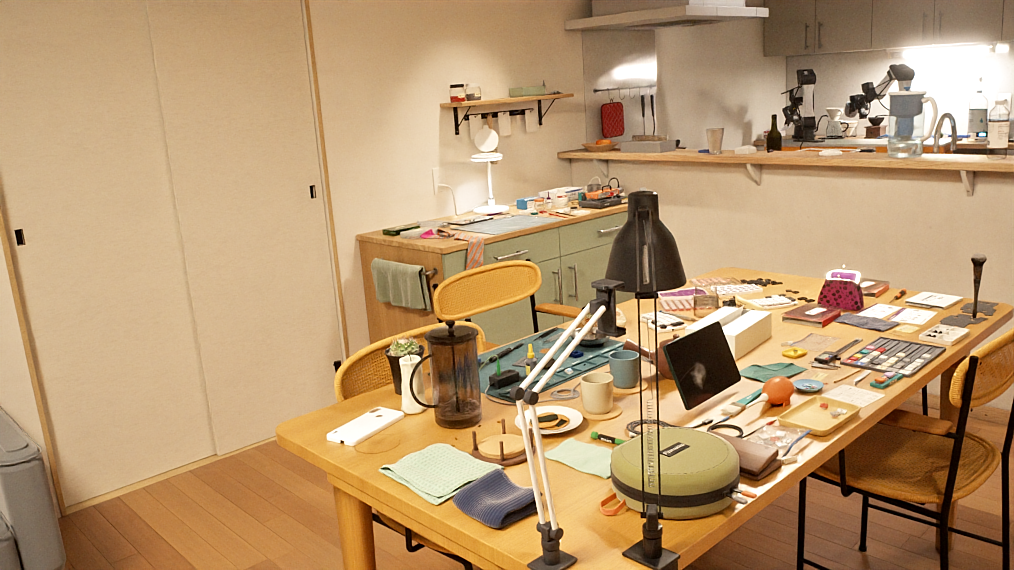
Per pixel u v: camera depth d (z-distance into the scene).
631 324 2.214
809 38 5.348
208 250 3.132
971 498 2.589
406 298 3.269
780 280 2.563
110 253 2.914
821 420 1.528
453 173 3.883
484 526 1.248
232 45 3.088
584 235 3.690
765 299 2.304
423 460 1.456
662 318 2.197
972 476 1.873
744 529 2.514
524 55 4.093
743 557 2.369
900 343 1.912
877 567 2.272
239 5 3.085
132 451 3.060
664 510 1.221
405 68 3.617
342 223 3.502
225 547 2.606
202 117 3.047
